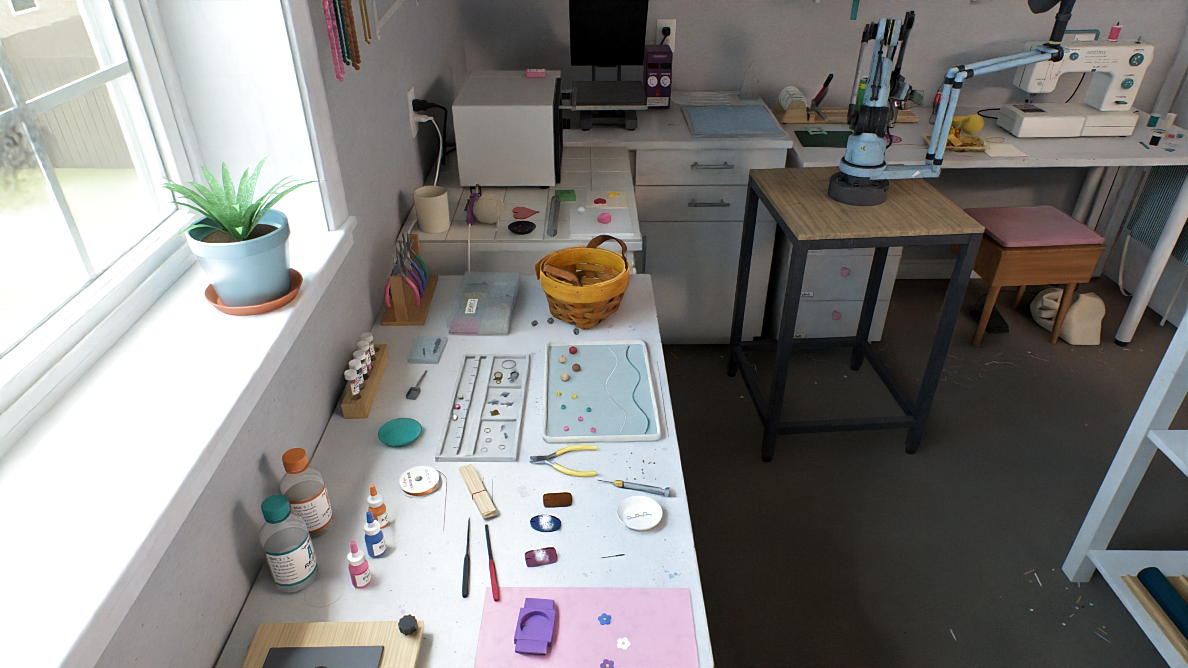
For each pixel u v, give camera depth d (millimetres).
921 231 1941
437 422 1302
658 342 1519
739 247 2608
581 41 2509
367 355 1366
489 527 1097
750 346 2647
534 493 1155
